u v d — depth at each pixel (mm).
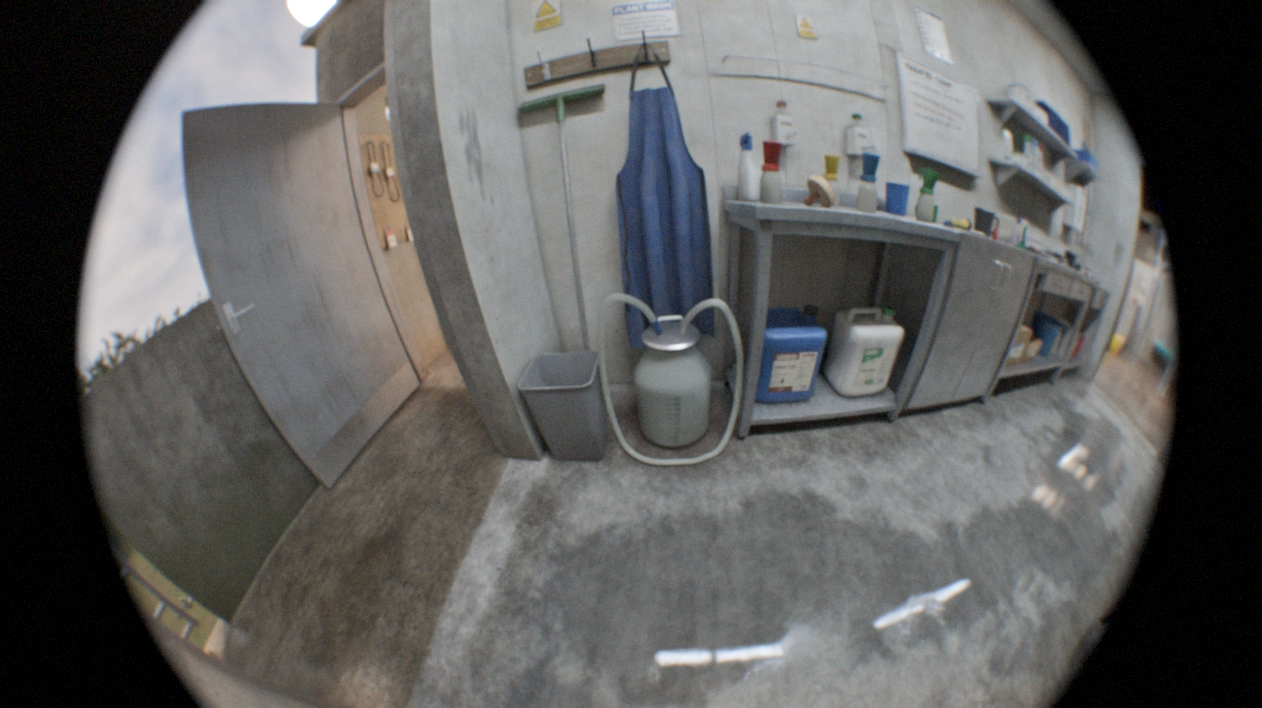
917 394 936
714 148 964
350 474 1087
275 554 567
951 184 765
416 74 455
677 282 1206
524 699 406
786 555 701
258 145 440
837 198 961
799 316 1037
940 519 586
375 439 1334
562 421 1030
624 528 881
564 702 409
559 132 912
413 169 609
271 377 725
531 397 974
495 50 685
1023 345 722
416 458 1207
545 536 869
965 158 654
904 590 462
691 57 770
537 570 760
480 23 552
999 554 347
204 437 377
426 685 380
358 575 640
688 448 1157
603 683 458
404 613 566
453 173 642
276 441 779
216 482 390
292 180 703
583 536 865
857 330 953
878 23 464
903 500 714
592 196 1119
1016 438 645
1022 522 359
